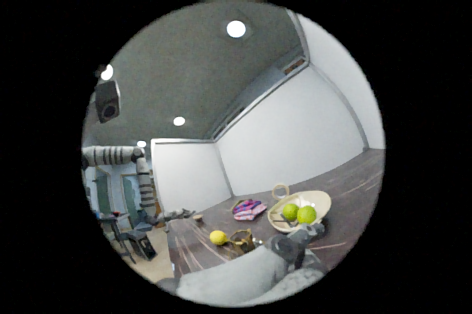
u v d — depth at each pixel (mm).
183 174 871
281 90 626
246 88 1812
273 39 695
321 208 174
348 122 271
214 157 1242
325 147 437
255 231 275
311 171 521
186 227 443
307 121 520
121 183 1577
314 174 502
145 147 2281
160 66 709
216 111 2347
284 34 541
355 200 82
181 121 2145
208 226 429
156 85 963
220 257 167
